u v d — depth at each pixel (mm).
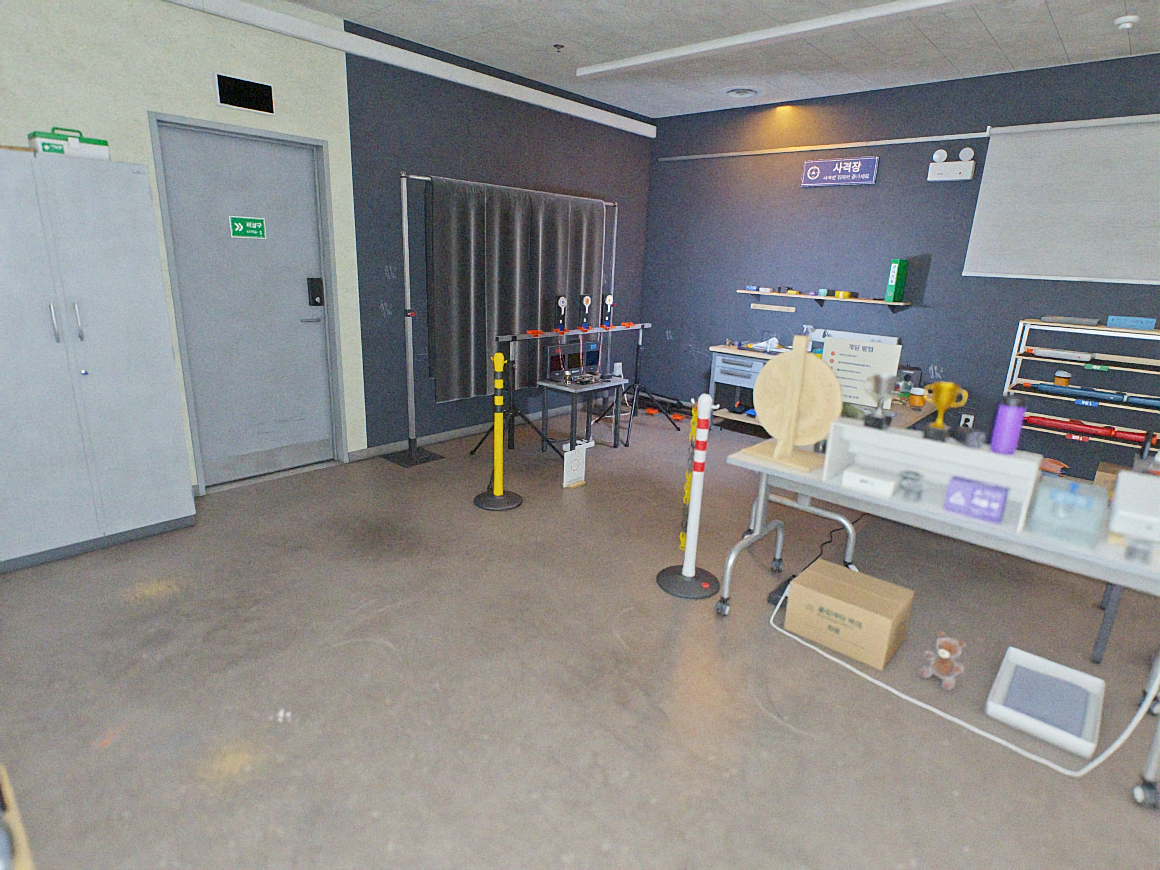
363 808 1717
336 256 4058
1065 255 4188
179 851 1574
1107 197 4001
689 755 1950
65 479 2879
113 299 2870
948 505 2074
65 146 2728
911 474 2259
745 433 5630
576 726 2049
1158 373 3725
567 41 4008
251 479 4040
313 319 4089
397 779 1815
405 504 3754
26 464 2764
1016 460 1903
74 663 2244
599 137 5611
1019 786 1887
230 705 2075
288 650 2367
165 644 2370
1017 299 4421
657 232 6299
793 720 2119
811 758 1959
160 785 1761
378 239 4249
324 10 3658
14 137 2838
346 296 4166
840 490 2262
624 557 3213
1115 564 1771
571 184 5478
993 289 4505
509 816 1712
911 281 4849
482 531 3439
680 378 6424
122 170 2796
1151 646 2637
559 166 5329
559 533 3456
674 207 6119
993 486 2004
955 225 4591
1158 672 2176
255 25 3421
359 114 3975
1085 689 2310
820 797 1817
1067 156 4096
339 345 4194
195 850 1579
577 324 5548
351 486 3996
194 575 2863
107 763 1826
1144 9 3156
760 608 2795
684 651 2466
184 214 3484
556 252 5161
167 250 3358
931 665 2380
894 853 1654
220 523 3396
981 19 3370
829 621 2510
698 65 4385
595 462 4665
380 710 2082
